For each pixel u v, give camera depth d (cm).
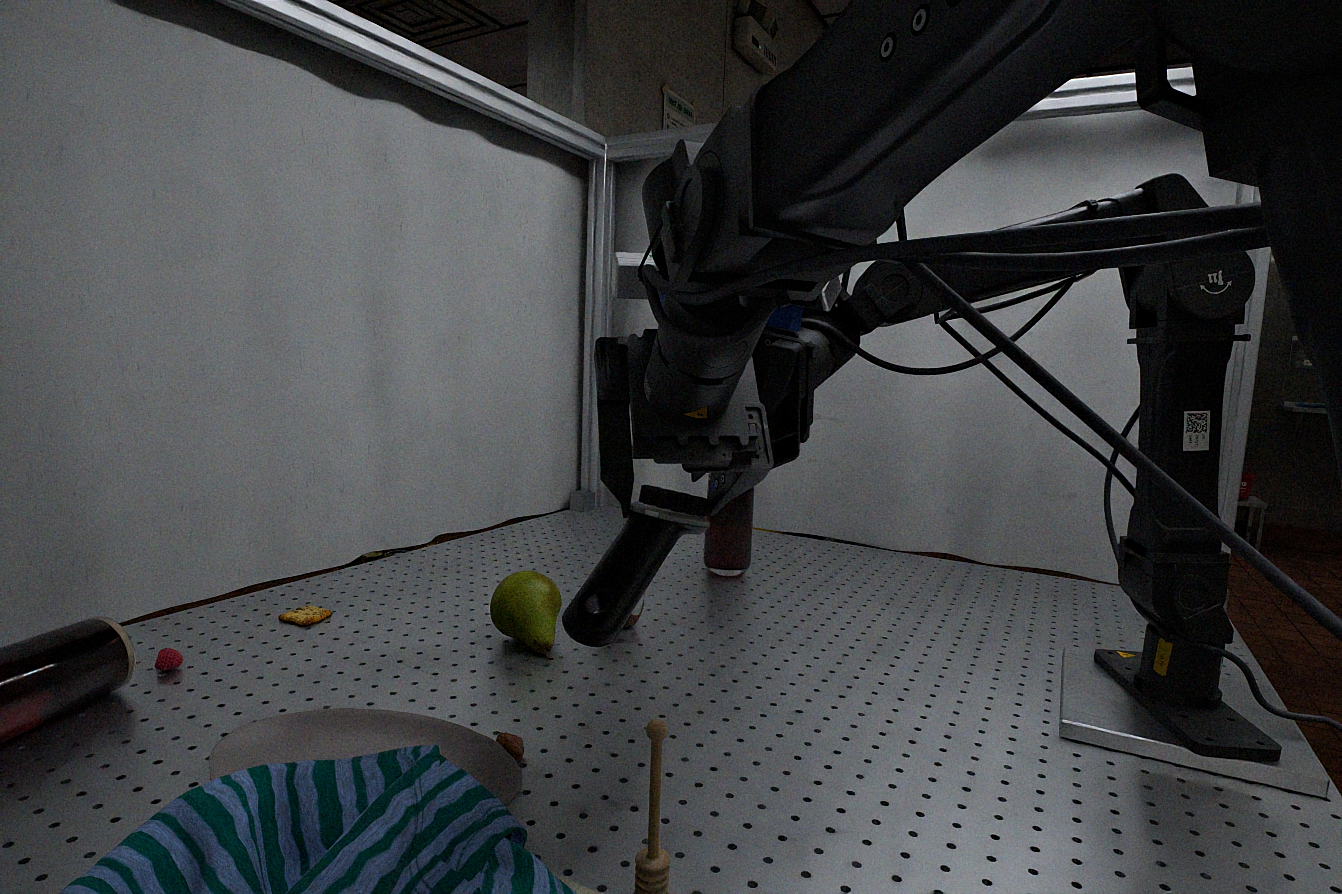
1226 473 96.8
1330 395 10.5
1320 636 301.8
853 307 61.0
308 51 90.7
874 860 45.2
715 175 31.2
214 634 75.9
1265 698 66.0
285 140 89.1
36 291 68.4
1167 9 10.8
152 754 52.9
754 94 27.7
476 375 122.3
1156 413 60.9
